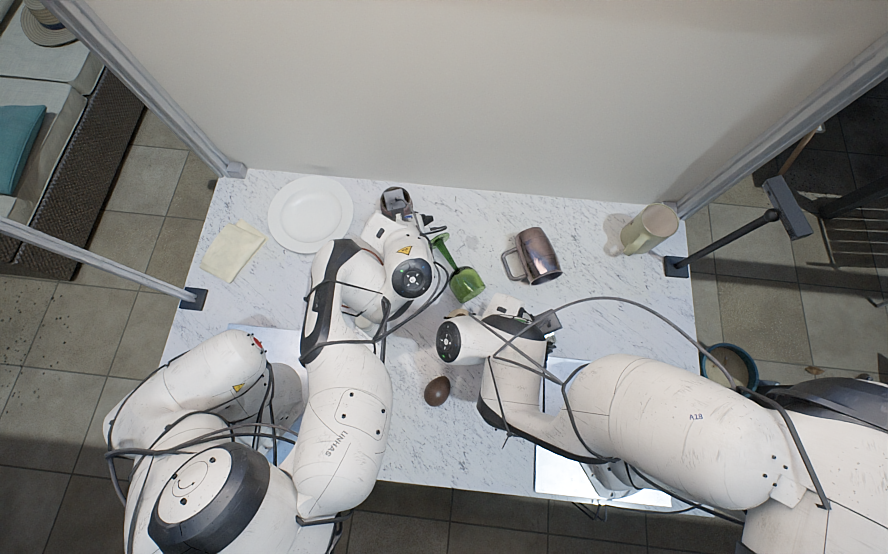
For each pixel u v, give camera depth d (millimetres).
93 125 1859
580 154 938
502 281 1060
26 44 1803
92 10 686
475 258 1080
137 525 404
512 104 803
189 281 1055
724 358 1630
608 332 1018
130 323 1813
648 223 1091
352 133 951
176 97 889
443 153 991
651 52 656
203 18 681
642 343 1010
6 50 1790
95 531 1555
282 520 381
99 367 1751
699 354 1648
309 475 403
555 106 796
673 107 767
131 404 578
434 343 1007
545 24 627
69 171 1769
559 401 956
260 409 777
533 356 598
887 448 280
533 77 731
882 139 2152
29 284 1869
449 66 727
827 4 554
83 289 1862
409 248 645
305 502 402
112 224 1968
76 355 1767
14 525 1560
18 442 1654
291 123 937
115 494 1596
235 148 1067
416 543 1549
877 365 1774
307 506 404
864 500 274
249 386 654
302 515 401
